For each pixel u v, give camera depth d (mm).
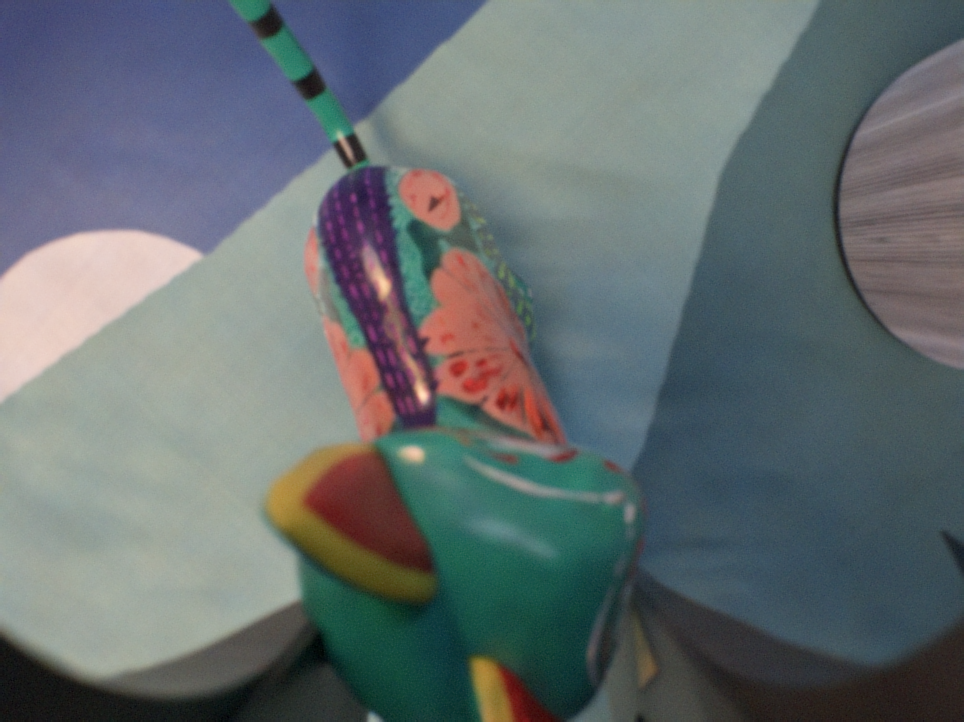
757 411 233
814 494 235
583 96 224
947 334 183
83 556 254
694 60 221
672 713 84
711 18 219
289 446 244
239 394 243
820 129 221
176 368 243
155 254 239
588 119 225
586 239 230
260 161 233
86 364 245
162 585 253
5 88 235
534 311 233
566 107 225
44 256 241
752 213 225
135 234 238
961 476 231
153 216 237
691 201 226
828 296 227
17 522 254
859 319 227
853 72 218
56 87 234
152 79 232
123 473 249
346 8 225
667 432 235
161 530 250
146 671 69
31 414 248
